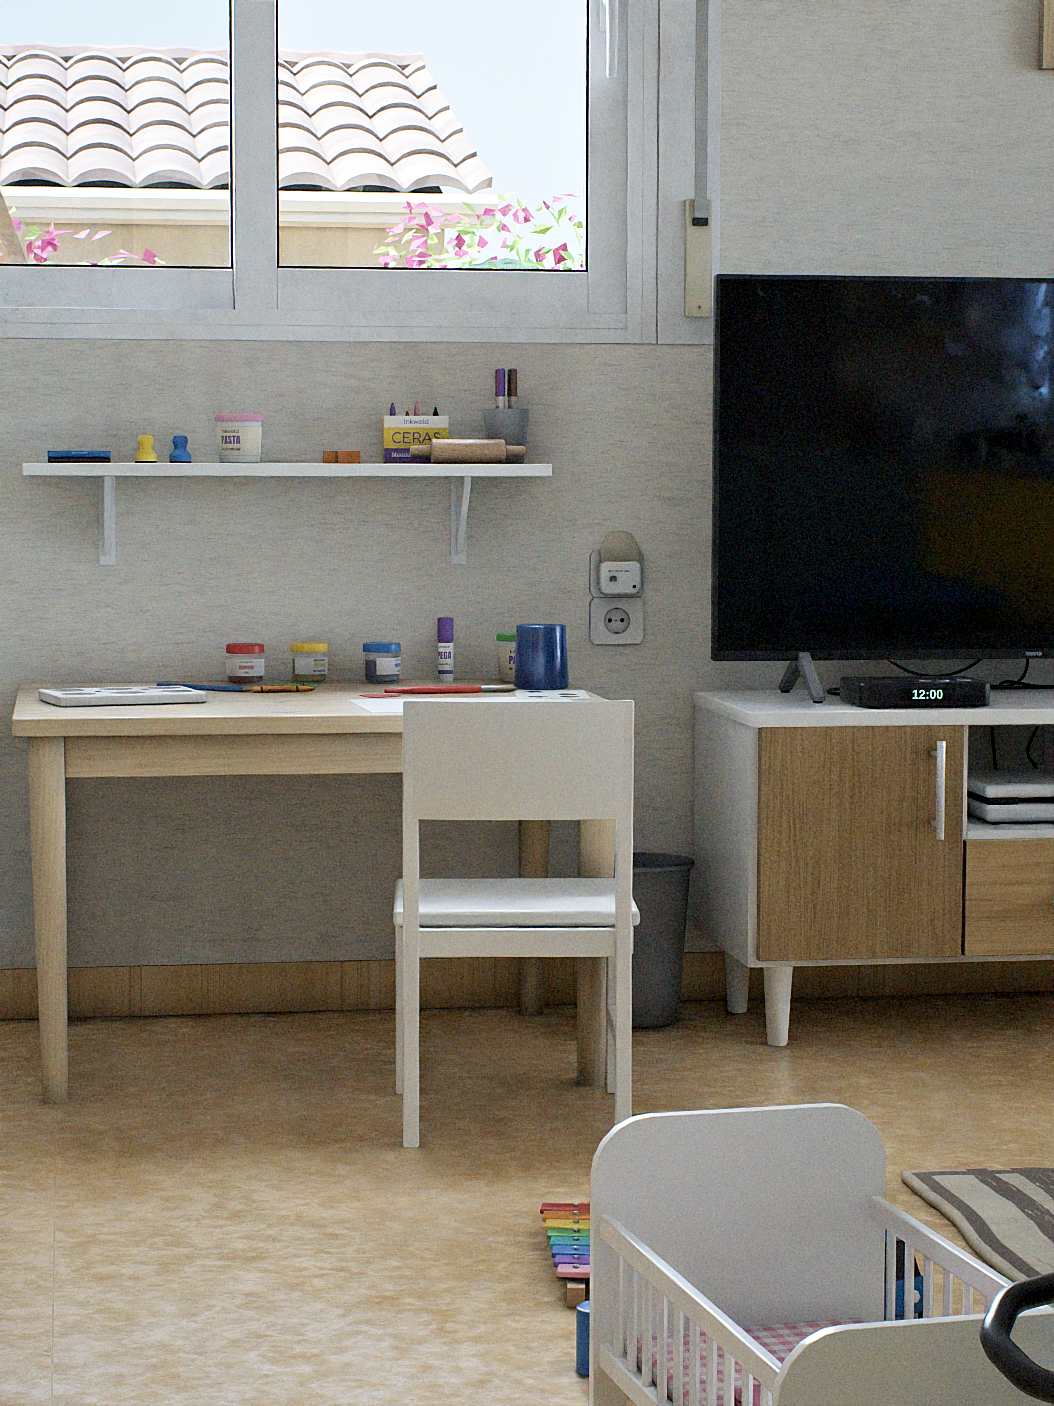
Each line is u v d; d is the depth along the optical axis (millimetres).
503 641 4282
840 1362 2004
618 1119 3521
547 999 4430
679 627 4426
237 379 4291
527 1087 3849
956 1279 2950
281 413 4305
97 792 4309
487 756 3464
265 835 4353
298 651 4246
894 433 4245
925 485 4259
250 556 4315
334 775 4362
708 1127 2445
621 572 4362
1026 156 4450
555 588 4391
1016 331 4261
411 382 4331
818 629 4251
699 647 4433
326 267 4310
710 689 4441
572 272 4364
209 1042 4141
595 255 4367
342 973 4377
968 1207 3185
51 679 4285
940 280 4237
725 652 4233
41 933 3721
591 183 4357
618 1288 2391
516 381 4297
